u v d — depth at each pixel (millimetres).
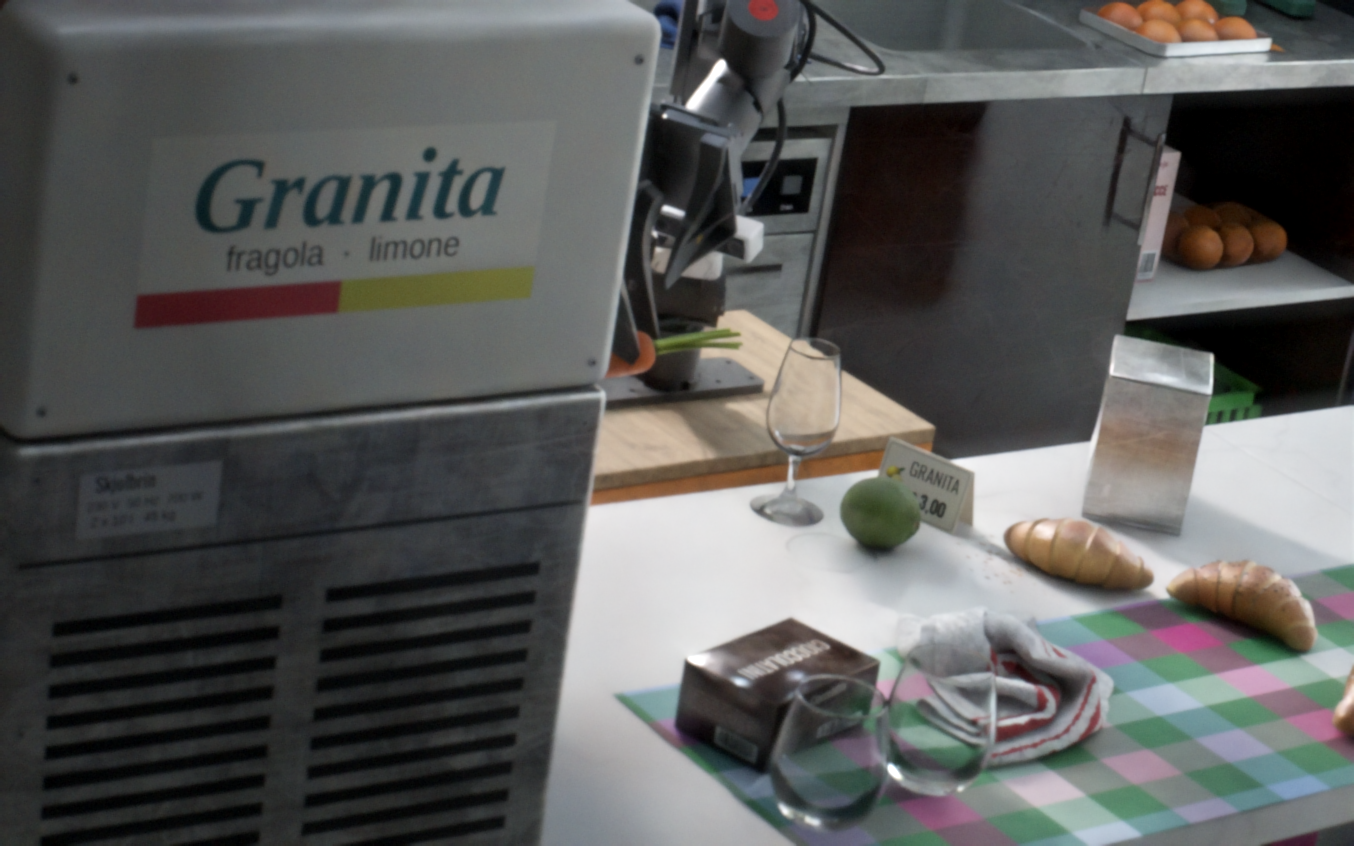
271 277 1794
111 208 1711
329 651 1905
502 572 1974
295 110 1770
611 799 2314
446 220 1862
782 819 2337
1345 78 4986
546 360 1945
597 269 1948
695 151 2541
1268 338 5411
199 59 1718
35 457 1727
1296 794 2542
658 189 2580
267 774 1903
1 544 1734
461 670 1977
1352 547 3062
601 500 2917
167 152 1723
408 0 1847
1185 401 2970
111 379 1745
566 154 1905
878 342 4564
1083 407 4883
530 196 1896
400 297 1858
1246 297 5096
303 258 1804
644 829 2282
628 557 2717
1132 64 4696
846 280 4486
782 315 4454
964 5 4961
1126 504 2998
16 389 1710
